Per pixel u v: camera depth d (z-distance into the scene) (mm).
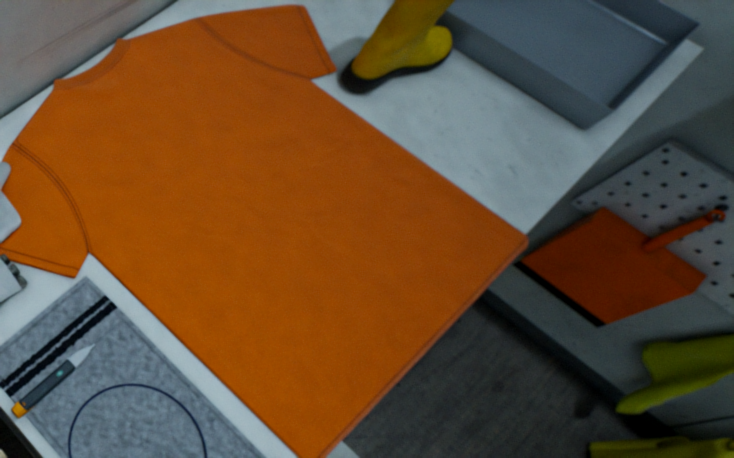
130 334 799
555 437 1518
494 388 1573
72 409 758
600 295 1330
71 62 989
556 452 1503
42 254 851
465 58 1001
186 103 963
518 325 1634
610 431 1522
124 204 884
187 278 832
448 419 1540
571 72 982
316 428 743
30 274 843
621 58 993
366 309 809
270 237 858
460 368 1596
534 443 1512
